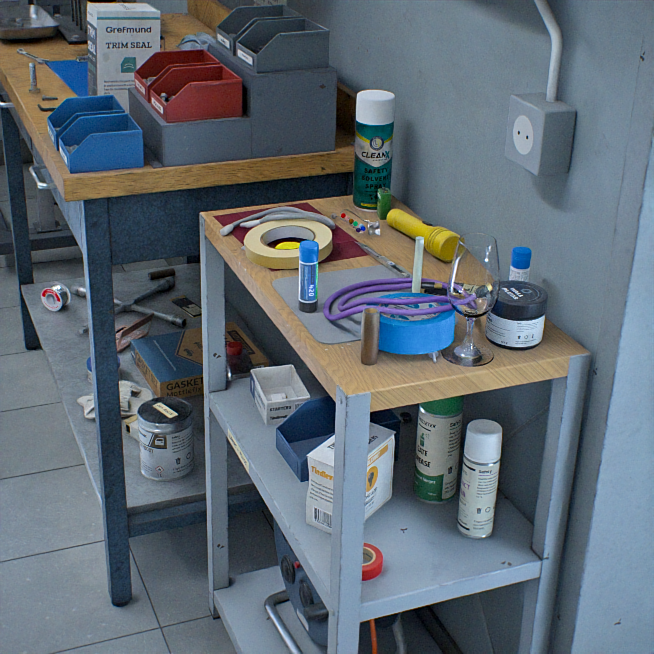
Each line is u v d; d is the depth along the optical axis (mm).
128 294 3016
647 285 1376
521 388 1661
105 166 1833
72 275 3597
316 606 1852
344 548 1436
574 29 1409
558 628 1642
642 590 1619
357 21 2022
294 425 1814
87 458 2317
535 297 1439
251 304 2895
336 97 2085
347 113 2047
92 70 2095
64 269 3637
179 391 2533
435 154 1811
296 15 2000
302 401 1876
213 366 1950
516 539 1623
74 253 3754
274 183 1956
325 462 1578
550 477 1528
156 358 2599
